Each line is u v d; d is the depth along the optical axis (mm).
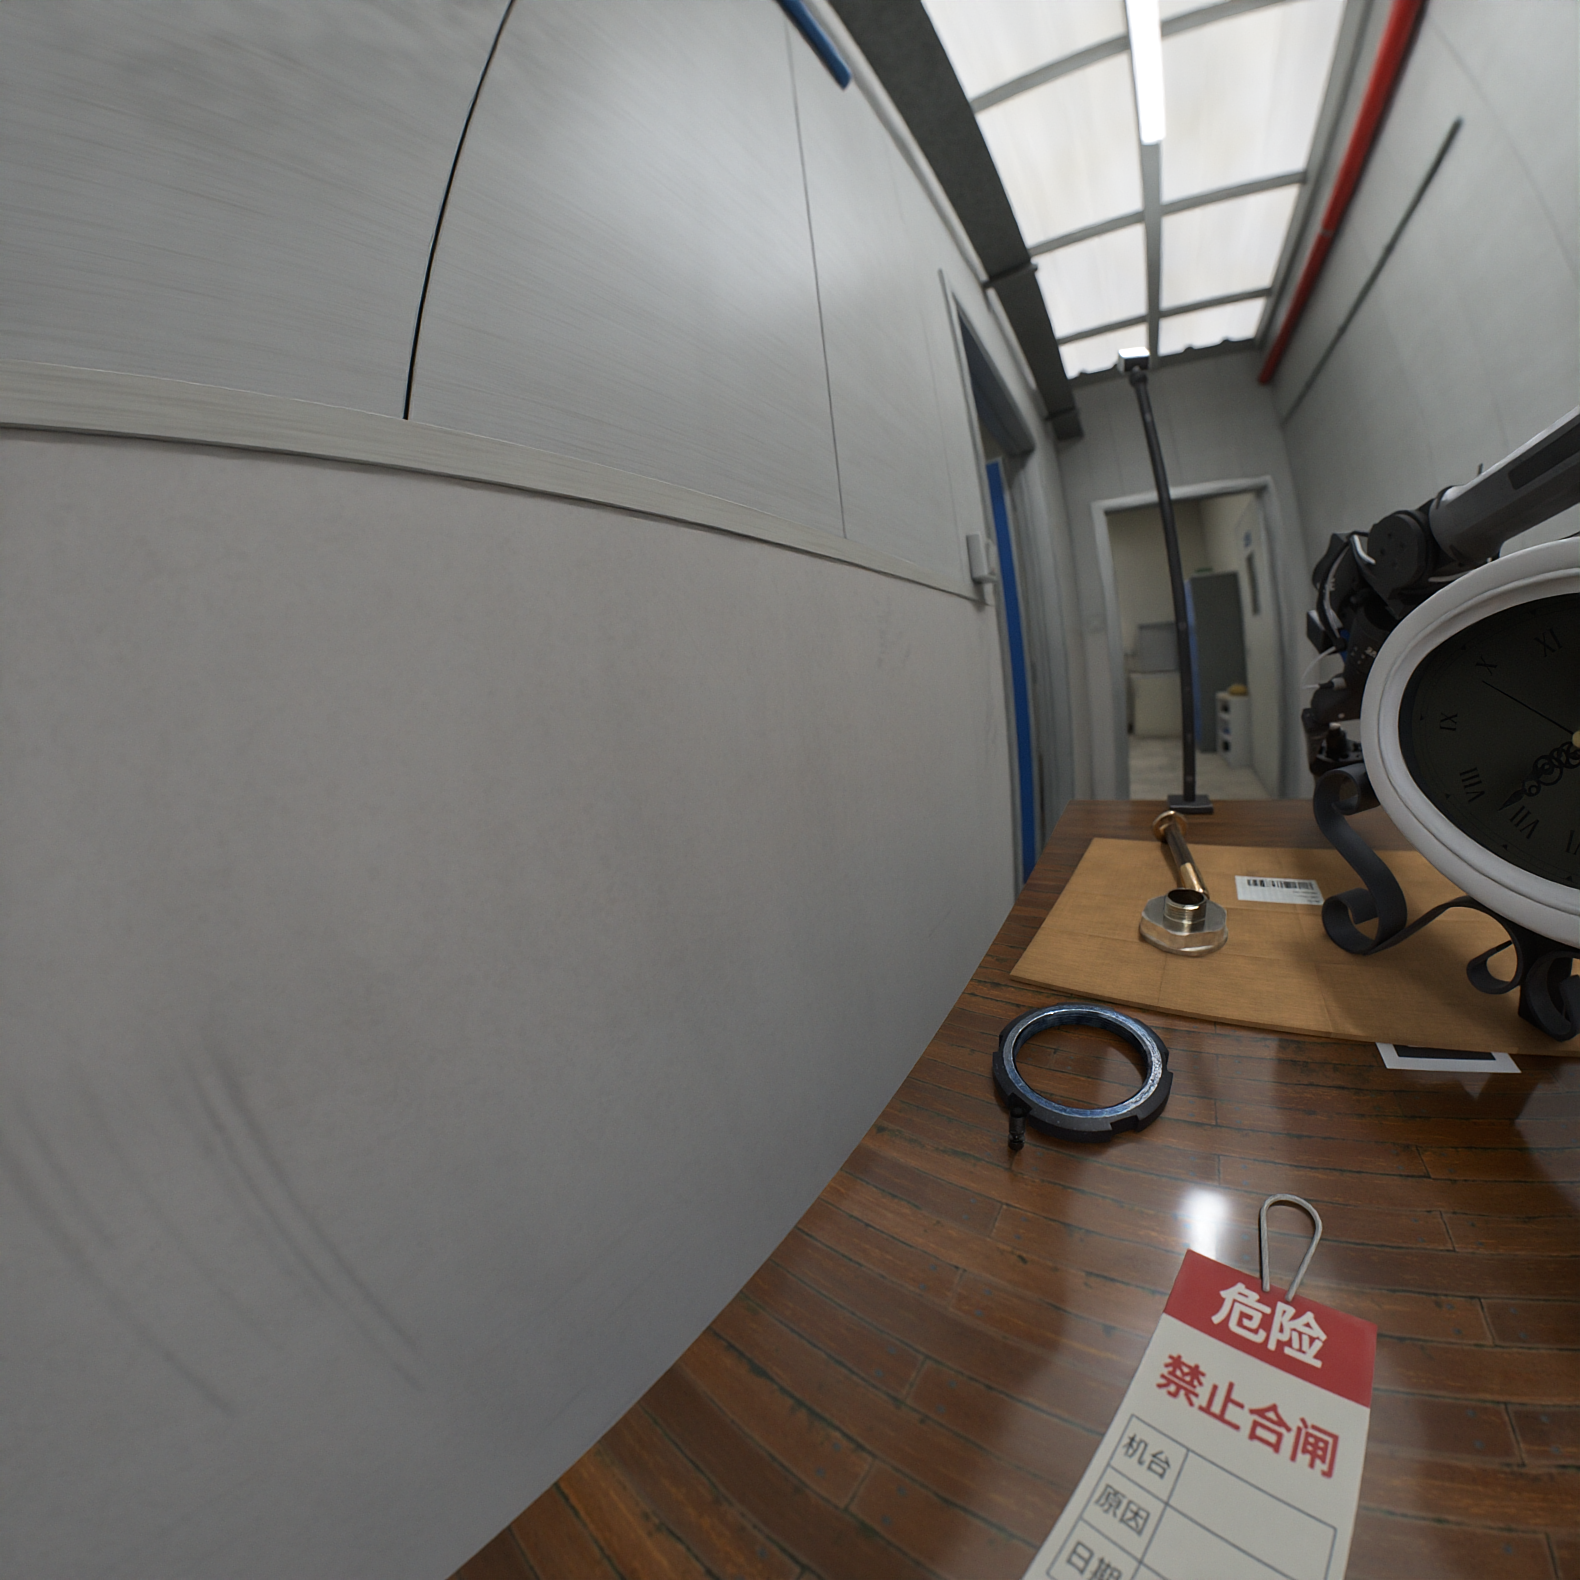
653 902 273
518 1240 156
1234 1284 86
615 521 265
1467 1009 143
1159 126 912
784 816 384
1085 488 2876
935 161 952
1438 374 818
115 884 71
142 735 83
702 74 301
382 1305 95
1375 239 846
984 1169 165
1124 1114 168
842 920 445
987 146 895
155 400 76
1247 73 721
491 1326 127
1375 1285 64
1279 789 2492
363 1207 108
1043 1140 174
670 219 288
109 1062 55
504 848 201
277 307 106
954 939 700
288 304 109
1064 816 642
